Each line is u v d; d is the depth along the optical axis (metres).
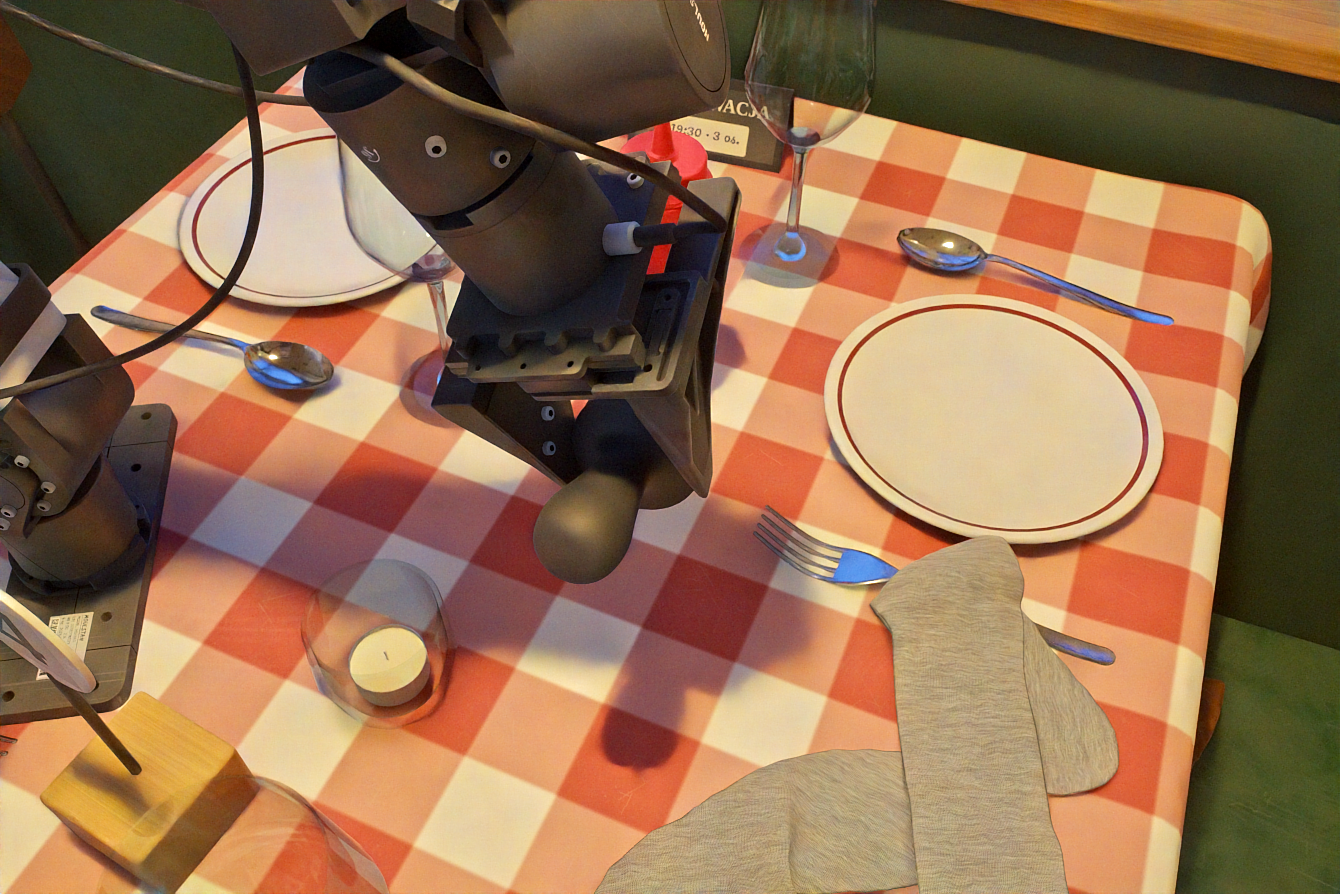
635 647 0.578
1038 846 0.504
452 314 0.420
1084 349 0.701
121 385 0.535
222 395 0.690
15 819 0.518
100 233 1.529
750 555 0.615
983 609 0.578
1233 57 0.753
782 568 0.609
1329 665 0.915
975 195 0.820
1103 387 0.686
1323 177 0.811
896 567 0.610
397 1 0.300
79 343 0.510
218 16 0.296
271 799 0.525
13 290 0.479
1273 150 0.812
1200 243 0.782
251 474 0.650
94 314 0.734
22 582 0.590
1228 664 0.916
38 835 0.514
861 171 0.839
